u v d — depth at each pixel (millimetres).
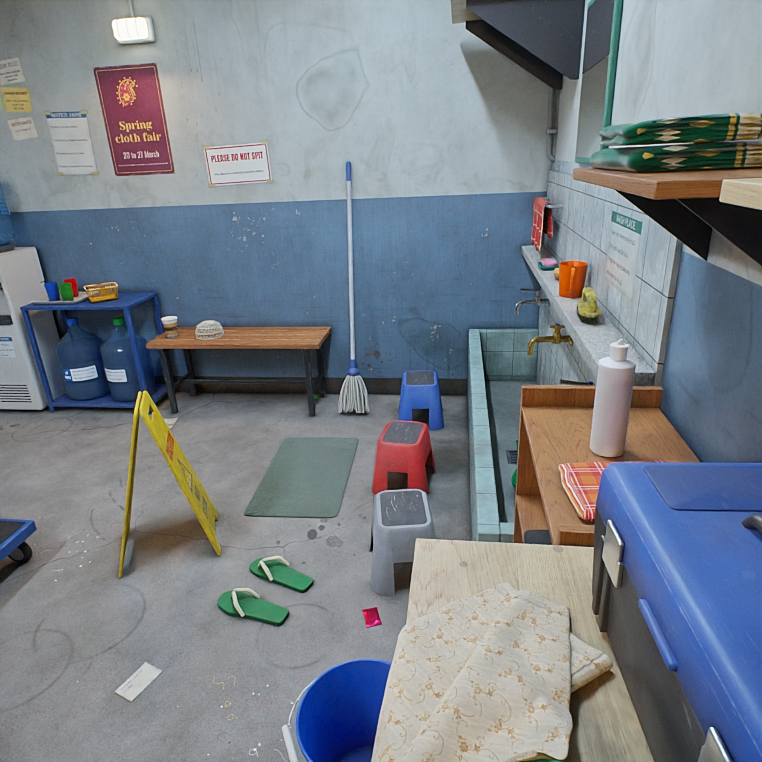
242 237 3190
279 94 2879
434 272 3114
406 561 1839
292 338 3117
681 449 1066
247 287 3300
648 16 1381
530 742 483
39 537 2255
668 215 1020
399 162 2923
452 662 584
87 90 3003
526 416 1228
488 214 2959
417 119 2834
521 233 2972
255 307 3340
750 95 890
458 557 746
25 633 1788
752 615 406
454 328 3219
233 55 2840
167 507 2411
